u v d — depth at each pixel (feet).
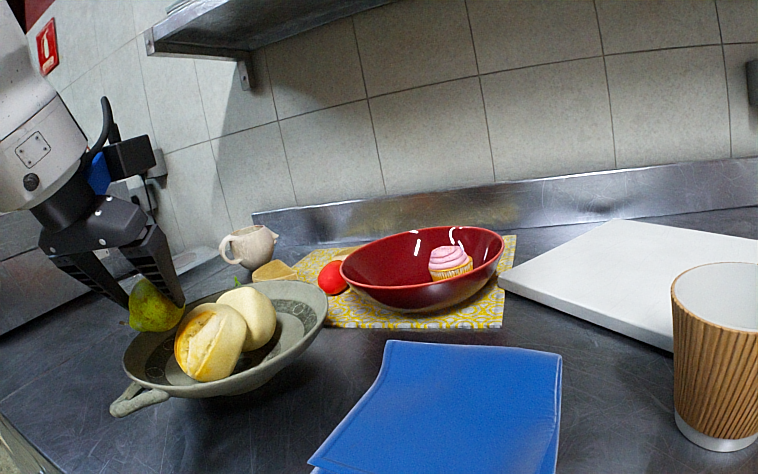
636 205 2.187
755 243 1.341
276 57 2.887
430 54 2.492
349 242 2.981
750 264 0.711
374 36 2.583
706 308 0.784
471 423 0.905
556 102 2.305
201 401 1.240
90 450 0.979
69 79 3.965
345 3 2.450
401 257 2.032
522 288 1.550
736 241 1.415
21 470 2.357
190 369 1.147
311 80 2.841
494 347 1.107
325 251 2.812
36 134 0.635
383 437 0.929
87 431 1.078
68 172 0.755
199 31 2.281
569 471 0.728
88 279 1.001
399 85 2.626
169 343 1.428
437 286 1.371
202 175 3.497
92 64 3.722
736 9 1.704
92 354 1.701
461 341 1.369
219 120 3.248
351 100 2.777
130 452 0.979
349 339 1.537
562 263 1.655
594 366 1.055
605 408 0.880
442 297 1.418
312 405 1.155
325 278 1.905
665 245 1.578
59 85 4.085
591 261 1.607
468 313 1.534
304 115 2.944
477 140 2.553
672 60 1.966
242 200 3.400
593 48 2.128
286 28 2.725
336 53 2.712
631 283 1.335
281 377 1.338
